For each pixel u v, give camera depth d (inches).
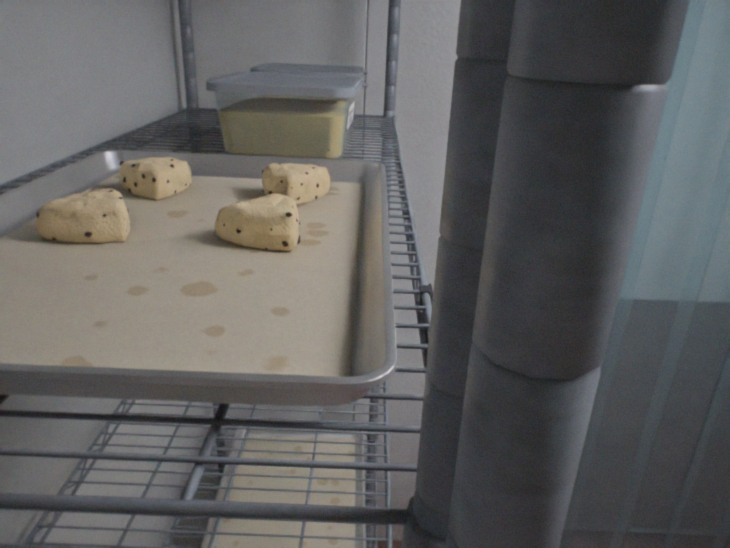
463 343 6.72
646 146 3.41
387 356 10.47
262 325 13.13
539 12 3.20
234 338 12.54
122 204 17.55
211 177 25.54
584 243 3.53
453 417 7.15
